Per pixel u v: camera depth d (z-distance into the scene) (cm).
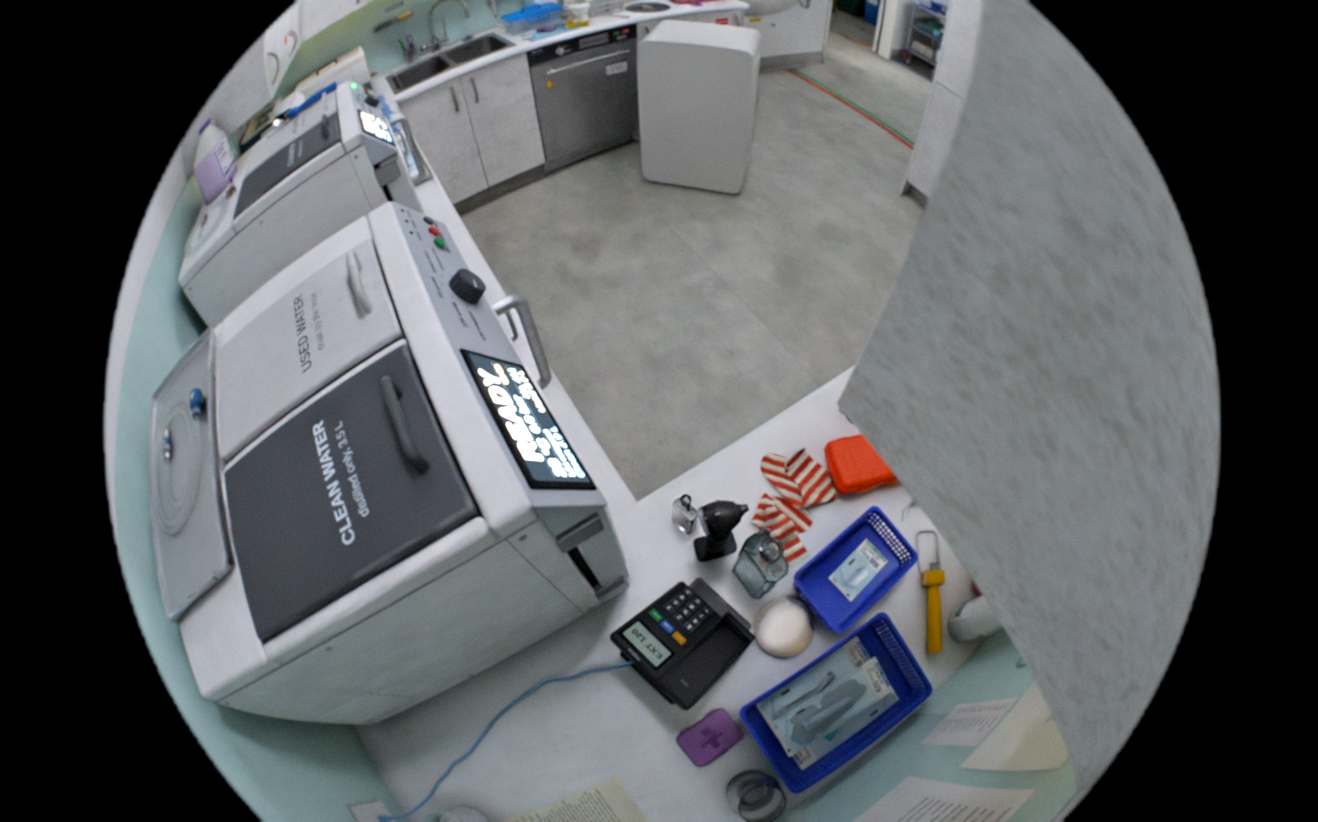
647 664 67.4
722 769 70.0
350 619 35.9
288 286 52.0
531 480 41.2
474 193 246.2
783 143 285.3
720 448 193.1
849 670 76.3
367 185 80.0
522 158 246.0
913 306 20.6
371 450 40.9
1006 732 39.5
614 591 78.6
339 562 36.2
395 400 39.5
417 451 38.1
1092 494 14.9
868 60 372.9
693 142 234.4
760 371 208.1
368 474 39.8
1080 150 9.1
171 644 29.9
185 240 67.4
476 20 201.8
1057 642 19.1
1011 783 28.6
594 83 229.9
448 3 180.7
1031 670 21.9
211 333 47.1
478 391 44.9
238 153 112.1
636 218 250.4
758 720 73.5
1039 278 13.8
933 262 18.3
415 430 41.7
